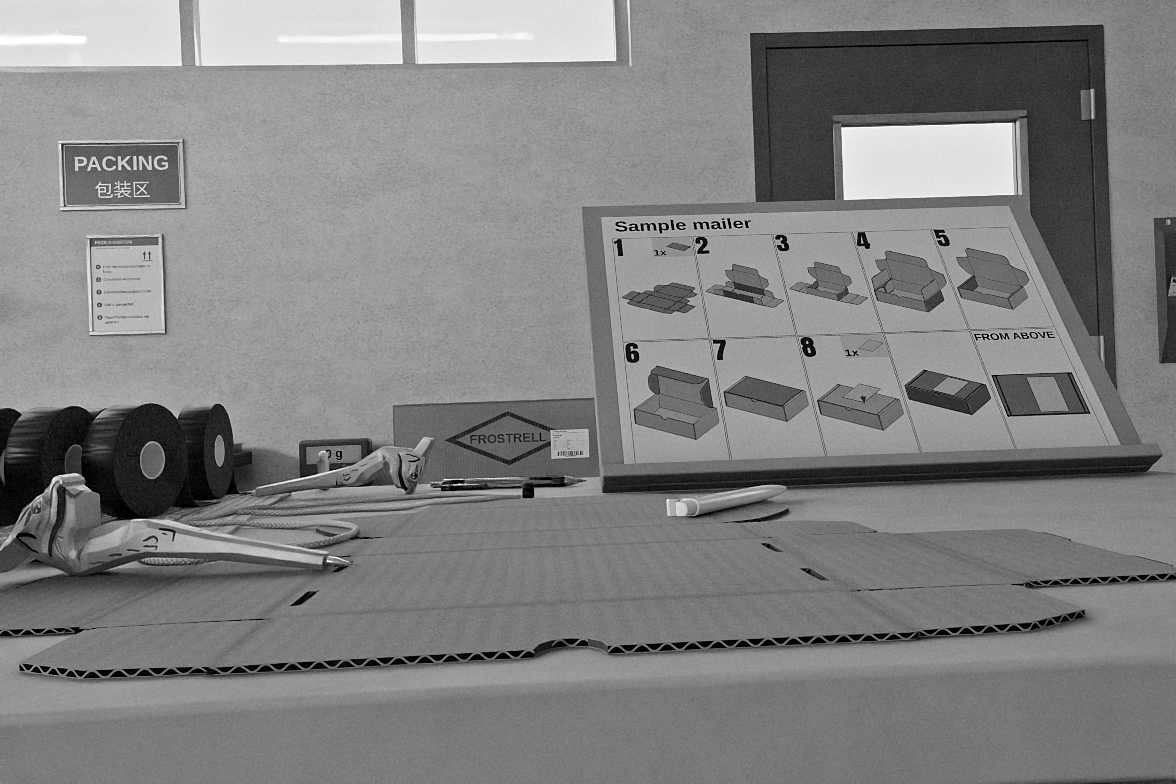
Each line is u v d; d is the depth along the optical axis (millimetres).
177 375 2988
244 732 246
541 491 804
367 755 248
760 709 253
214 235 3001
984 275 899
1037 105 3150
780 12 3109
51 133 2979
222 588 391
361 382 3018
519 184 3055
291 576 413
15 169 2972
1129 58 3169
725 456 771
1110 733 258
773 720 253
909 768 255
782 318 861
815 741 254
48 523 436
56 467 656
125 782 244
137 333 2976
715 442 779
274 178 3014
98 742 244
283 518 671
